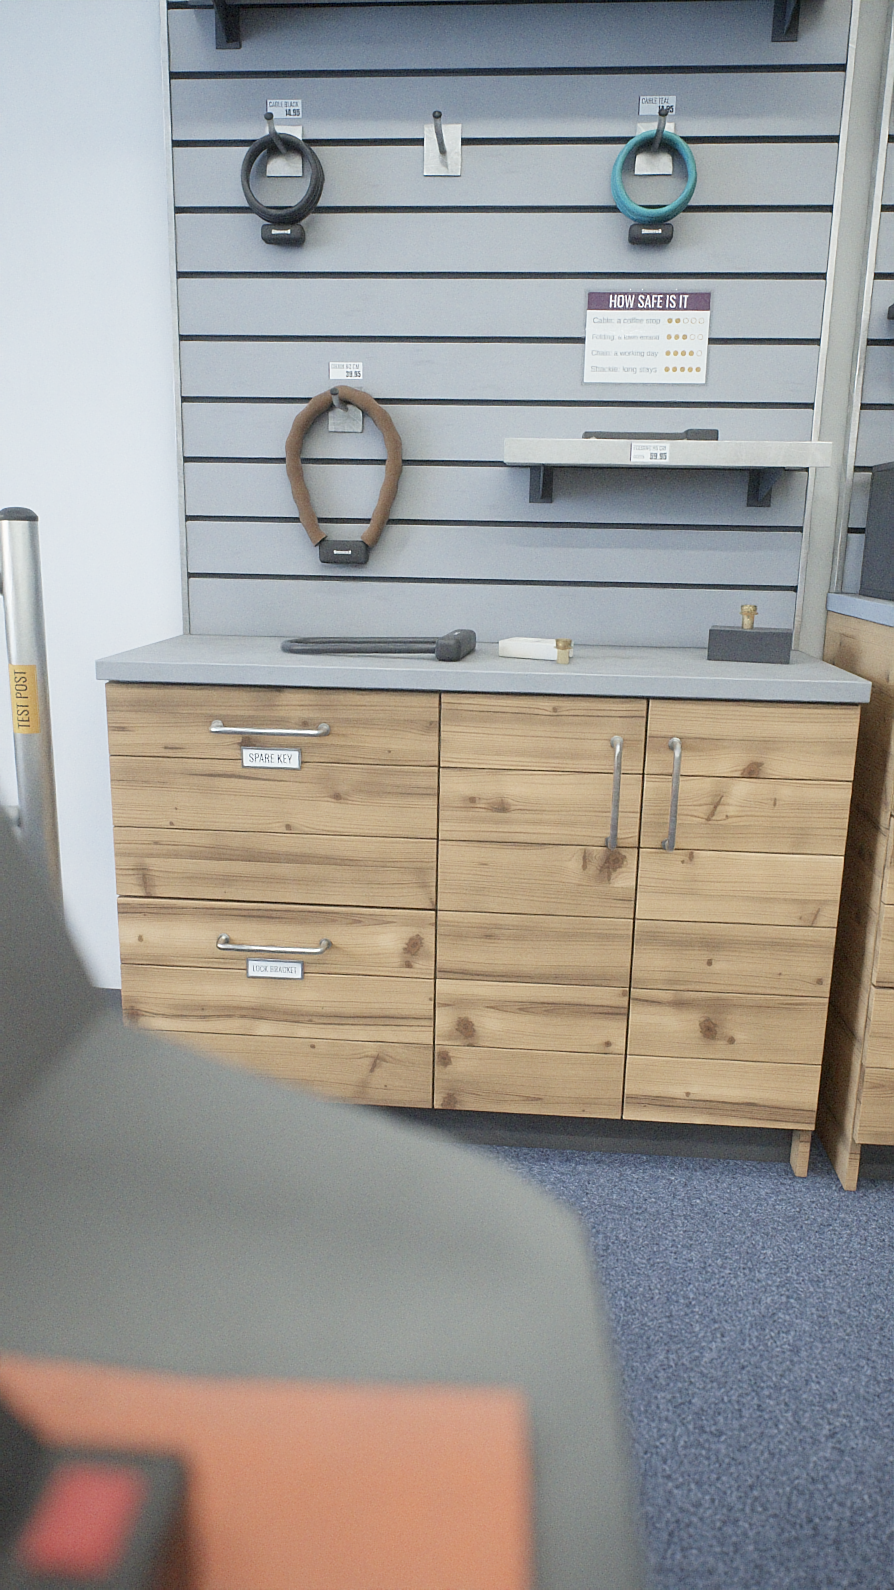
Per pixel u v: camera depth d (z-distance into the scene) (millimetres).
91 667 2020
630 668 1582
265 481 1883
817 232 1726
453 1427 310
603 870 1597
